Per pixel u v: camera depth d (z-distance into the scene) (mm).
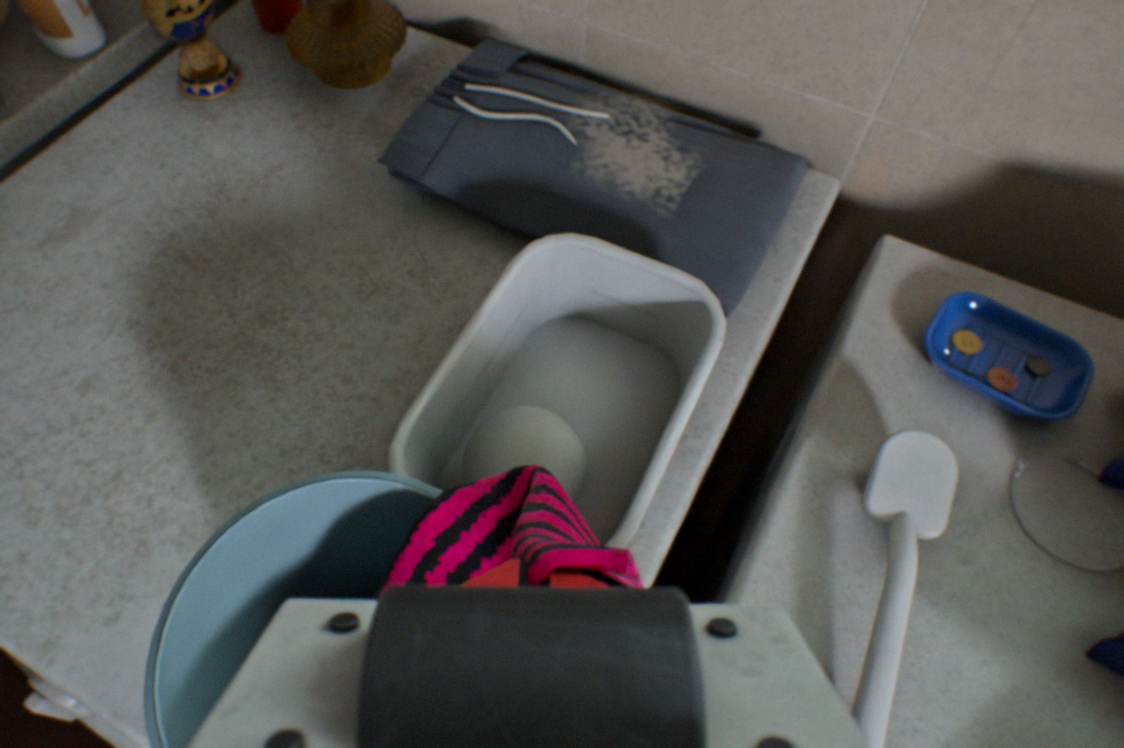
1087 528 456
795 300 801
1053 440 488
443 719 118
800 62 599
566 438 420
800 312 811
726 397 510
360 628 153
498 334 484
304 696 131
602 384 511
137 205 603
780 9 575
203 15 619
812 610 430
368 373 519
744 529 568
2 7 677
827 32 571
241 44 715
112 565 447
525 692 119
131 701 407
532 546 229
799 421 533
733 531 673
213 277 564
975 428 492
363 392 511
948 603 432
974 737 395
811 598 433
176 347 530
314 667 140
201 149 638
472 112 605
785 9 573
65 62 676
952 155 595
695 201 553
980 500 466
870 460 480
